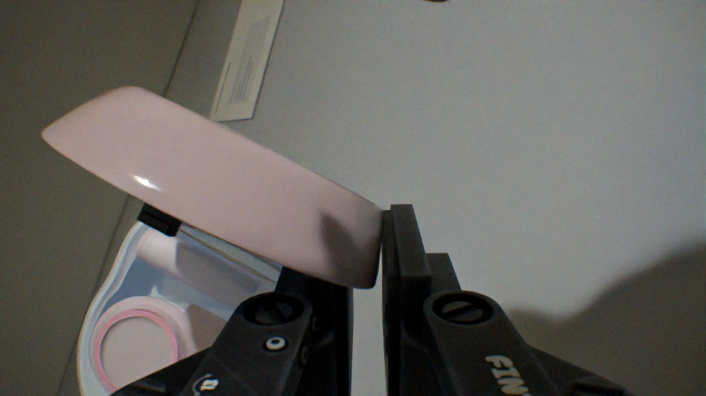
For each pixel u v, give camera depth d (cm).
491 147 28.1
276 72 50.6
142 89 8.9
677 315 19.4
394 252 9.7
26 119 69.2
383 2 39.5
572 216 23.5
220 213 7.2
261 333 7.5
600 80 24.2
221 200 7.3
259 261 14.0
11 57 66.5
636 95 22.7
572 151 24.4
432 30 34.3
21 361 77.4
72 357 80.2
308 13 48.6
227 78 59.3
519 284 24.7
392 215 11.3
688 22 21.8
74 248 77.0
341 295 8.8
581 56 25.3
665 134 21.4
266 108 50.3
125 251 14.0
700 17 21.5
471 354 6.9
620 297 21.1
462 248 27.9
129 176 7.2
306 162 42.2
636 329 20.3
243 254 14.1
